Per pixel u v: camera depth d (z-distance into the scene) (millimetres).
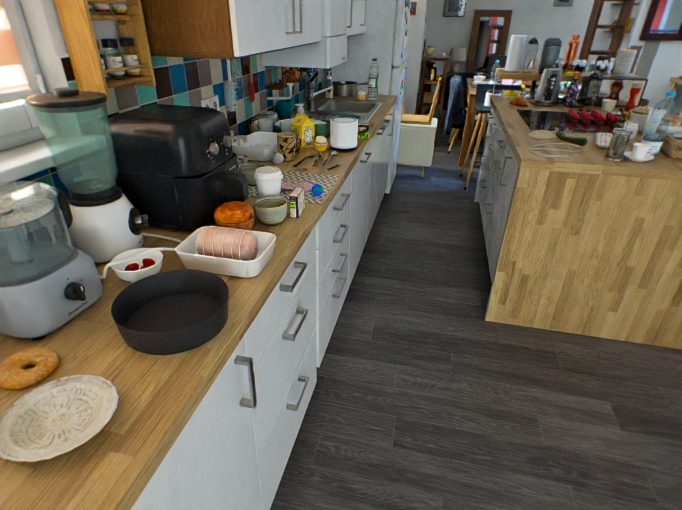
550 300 2244
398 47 3330
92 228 1033
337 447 1676
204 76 1788
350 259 2316
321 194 1532
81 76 1156
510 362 2104
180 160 1135
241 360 926
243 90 2155
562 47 8510
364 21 3023
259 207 1263
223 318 862
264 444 1221
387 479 1565
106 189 1042
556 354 2160
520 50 3314
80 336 849
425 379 1995
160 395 722
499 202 2537
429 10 8710
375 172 2899
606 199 1950
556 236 2079
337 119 2010
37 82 1102
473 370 2052
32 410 675
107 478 594
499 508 1482
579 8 8169
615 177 1899
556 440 1723
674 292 2081
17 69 1026
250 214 1192
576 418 1819
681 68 5825
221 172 1267
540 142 2223
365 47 3382
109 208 1046
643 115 2396
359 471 1590
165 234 1242
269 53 2285
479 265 2919
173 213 1217
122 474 600
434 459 1638
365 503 1487
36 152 1058
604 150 2102
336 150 2013
